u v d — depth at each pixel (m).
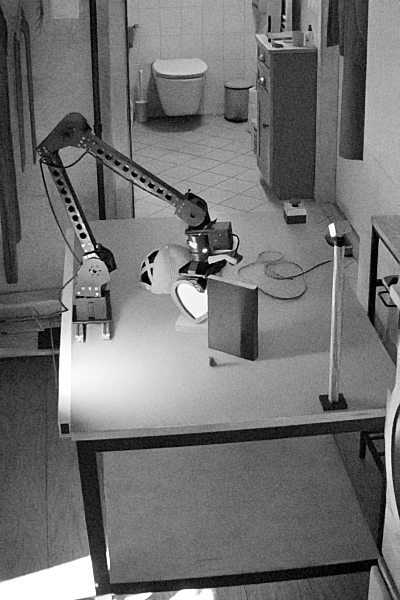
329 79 5.487
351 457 3.447
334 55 5.430
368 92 4.027
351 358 2.653
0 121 3.398
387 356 2.662
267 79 5.594
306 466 3.011
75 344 2.708
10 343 3.835
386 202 3.840
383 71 3.780
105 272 2.736
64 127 2.592
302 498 2.860
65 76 3.847
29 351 3.780
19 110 3.458
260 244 3.360
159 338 2.748
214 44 7.258
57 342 3.801
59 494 3.217
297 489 2.901
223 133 6.990
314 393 2.489
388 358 2.652
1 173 3.454
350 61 4.644
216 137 6.902
